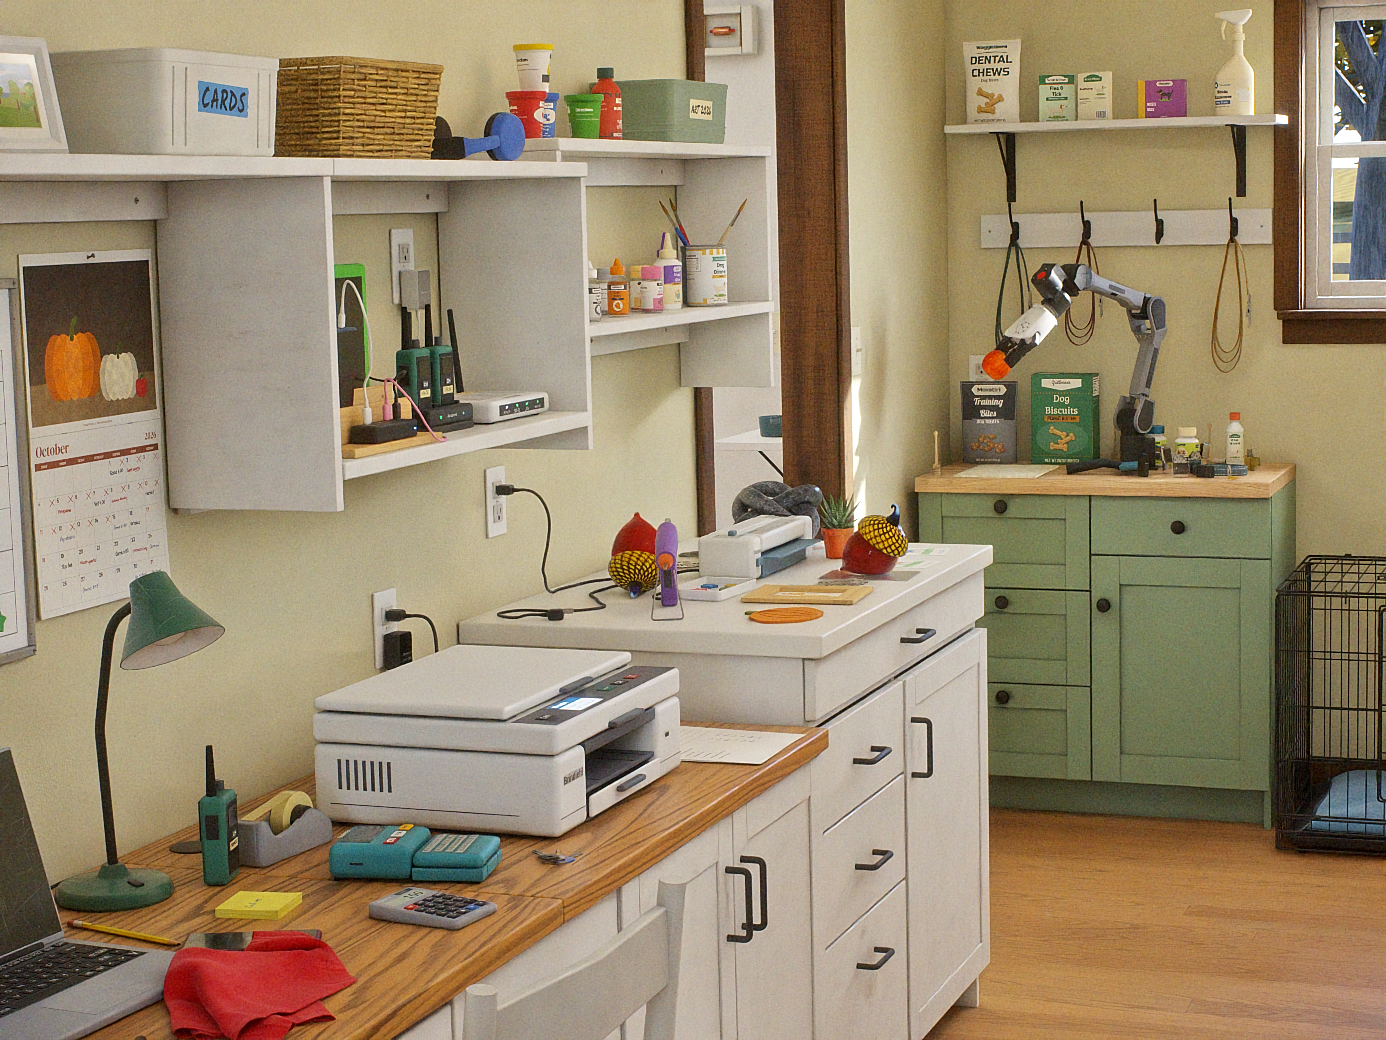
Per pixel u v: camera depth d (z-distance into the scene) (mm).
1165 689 6294
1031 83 6678
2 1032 2465
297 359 3198
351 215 3738
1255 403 6570
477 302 3983
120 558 3185
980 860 4854
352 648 3767
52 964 2683
